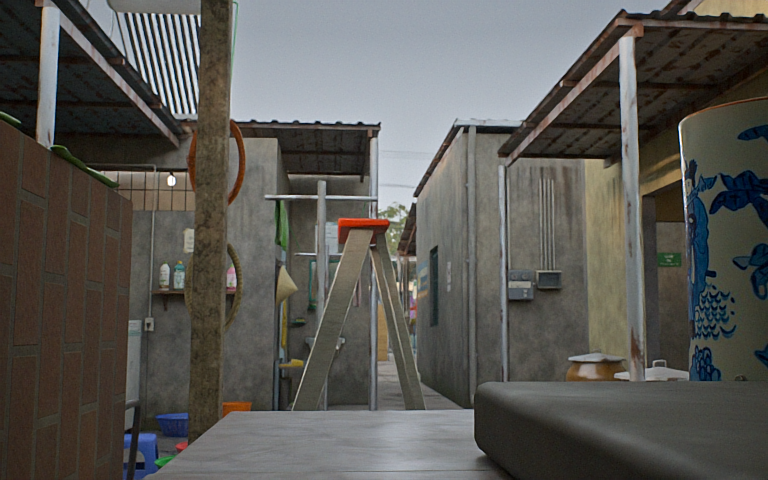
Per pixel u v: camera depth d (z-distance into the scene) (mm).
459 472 291
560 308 9274
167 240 7240
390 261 2183
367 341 9562
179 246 7243
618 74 5060
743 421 196
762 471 127
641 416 207
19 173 945
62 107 6343
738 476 127
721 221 425
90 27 4519
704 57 4814
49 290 1049
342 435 398
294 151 8479
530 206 9379
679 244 9466
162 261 7217
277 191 7522
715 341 424
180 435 6632
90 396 1232
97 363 1266
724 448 152
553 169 9449
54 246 1066
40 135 3833
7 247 913
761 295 407
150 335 7138
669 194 8272
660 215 8240
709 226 432
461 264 9351
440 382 11068
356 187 9754
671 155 6119
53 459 1071
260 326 7220
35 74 5439
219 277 2666
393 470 300
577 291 9311
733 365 413
